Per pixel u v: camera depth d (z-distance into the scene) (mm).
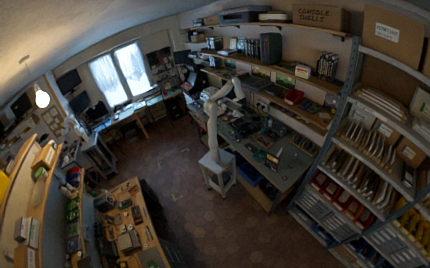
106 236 993
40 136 1721
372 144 546
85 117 2792
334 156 928
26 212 366
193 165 2576
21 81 752
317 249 1155
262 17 888
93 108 2738
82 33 862
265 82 1481
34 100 1434
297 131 1490
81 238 602
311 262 1057
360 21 484
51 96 1646
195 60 2897
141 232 1048
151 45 2908
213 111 1242
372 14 276
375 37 324
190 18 2235
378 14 248
